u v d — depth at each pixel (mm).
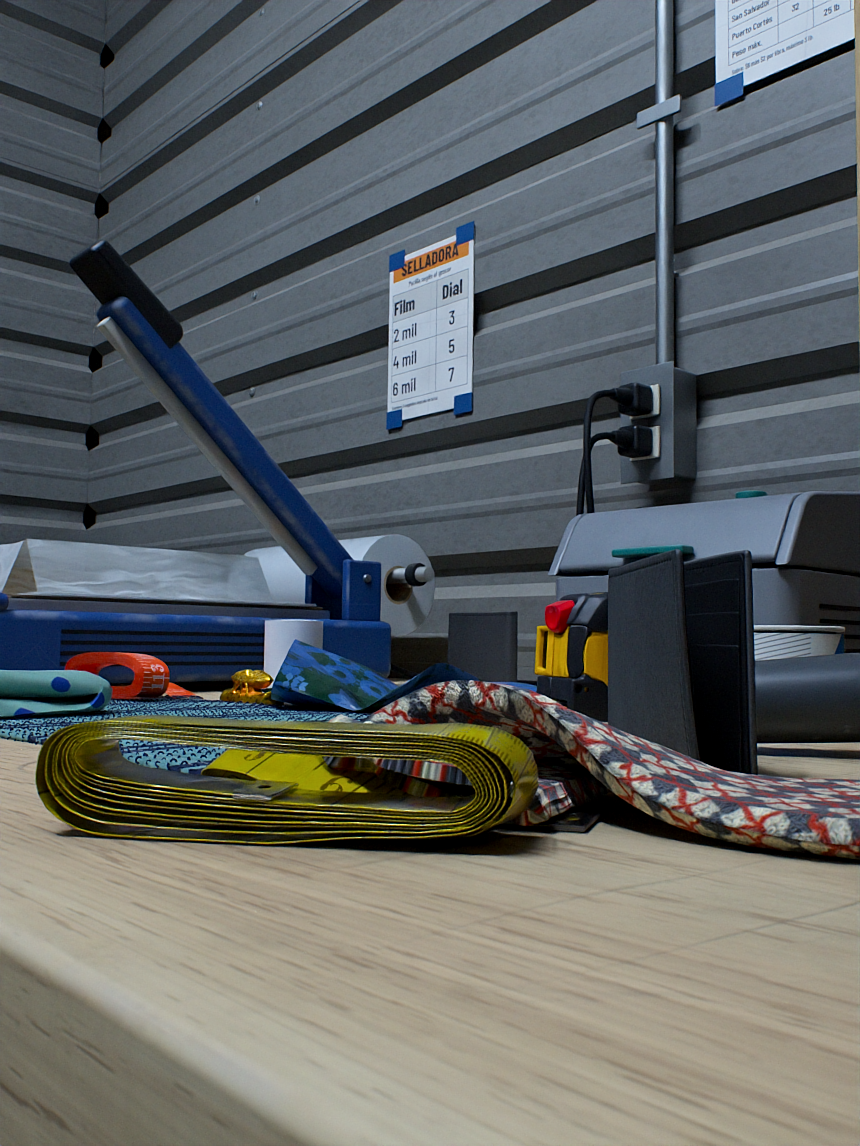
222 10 1686
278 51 1549
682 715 321
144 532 1783
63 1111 132
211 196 1678
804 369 907
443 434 1240
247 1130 101
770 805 225
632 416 957
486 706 268
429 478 1244
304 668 609
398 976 133
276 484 927
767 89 935
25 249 1903
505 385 1158
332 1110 95
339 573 972
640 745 263
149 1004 122
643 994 128
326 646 927
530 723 260
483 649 999
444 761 211
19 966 145
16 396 1880
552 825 238
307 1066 105
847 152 875
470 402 1193
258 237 1560
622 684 390
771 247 927
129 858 202
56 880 183
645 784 235
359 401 1360
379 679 672
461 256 1220
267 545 1499
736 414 954
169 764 330
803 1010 123
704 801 226
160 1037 116
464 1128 92
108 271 825
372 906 168
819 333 884
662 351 977
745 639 323
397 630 1104
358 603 967
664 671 335
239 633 866
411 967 137
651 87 1033
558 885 185
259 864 199
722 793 234
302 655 649
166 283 1772
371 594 978
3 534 1853
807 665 411
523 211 1153
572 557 795
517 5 1180
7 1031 147
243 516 1551
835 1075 104
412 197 1299
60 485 1929
